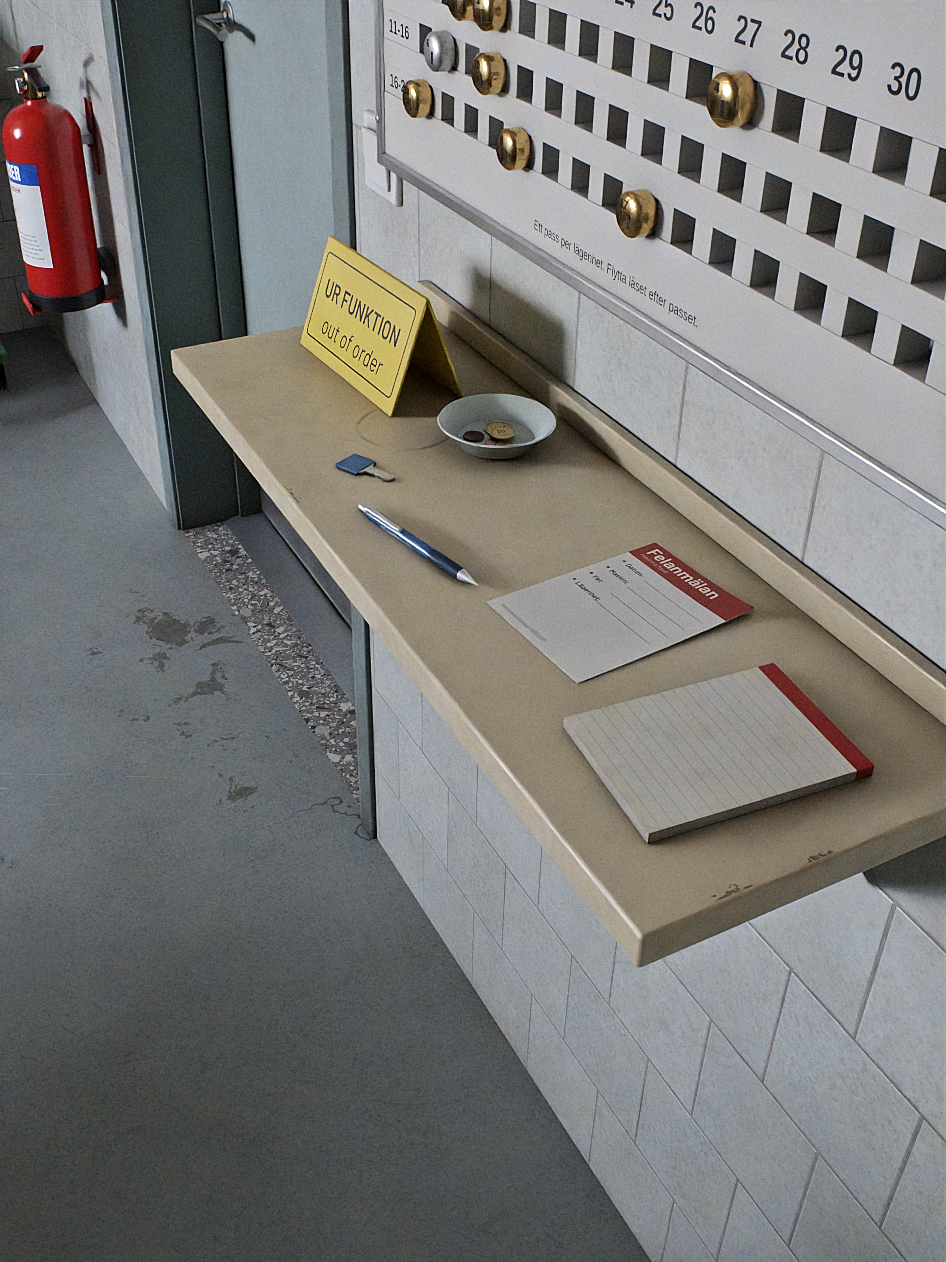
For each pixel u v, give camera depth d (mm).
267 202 2234
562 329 1101
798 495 878
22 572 2586
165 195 2334
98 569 2599
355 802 2066
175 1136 1579
